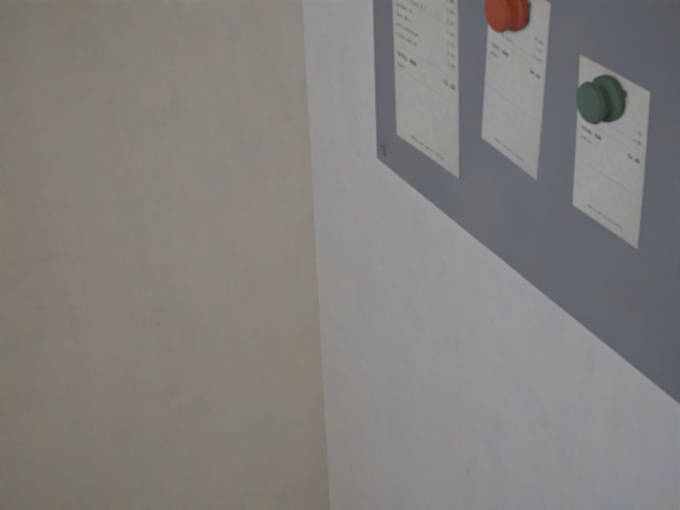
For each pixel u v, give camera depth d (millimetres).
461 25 839
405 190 984
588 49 730
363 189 1047
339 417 1227
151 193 1066
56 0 959
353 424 1201
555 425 885
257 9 1036
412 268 1009
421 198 965
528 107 797
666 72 677
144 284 1101
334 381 1214
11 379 1083
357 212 1069
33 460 1129
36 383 1096
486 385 955
